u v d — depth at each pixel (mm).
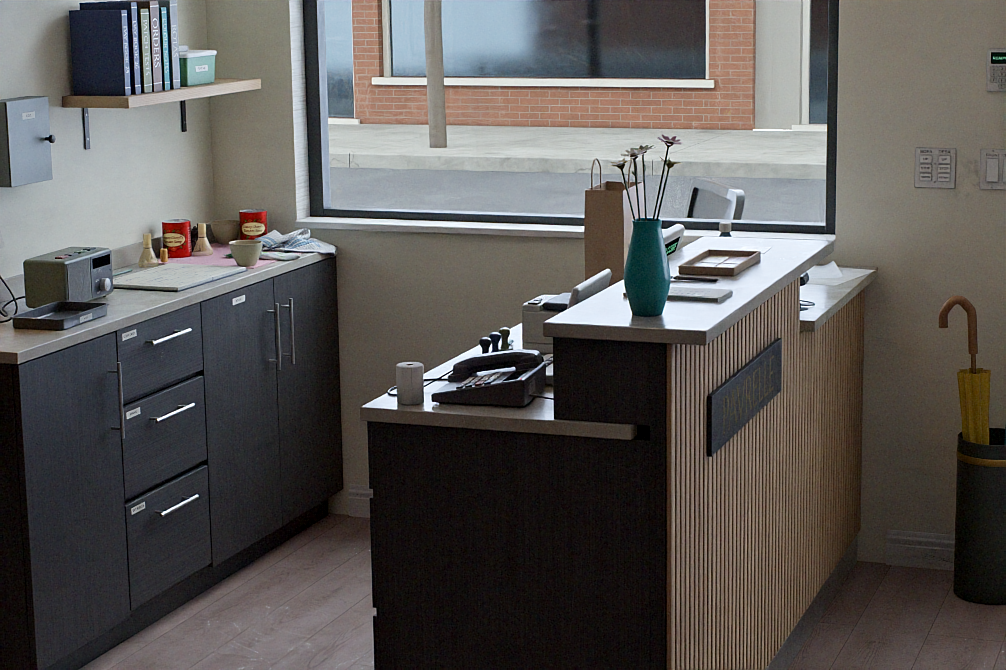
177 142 6334
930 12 5670
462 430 4080
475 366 4257
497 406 4125
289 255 6124
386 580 4204
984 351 5790
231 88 6190
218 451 5749
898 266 5832
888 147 5780
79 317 5106
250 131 6484
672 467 3946
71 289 5307
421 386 4155
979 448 5544
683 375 3987
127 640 5434
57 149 5699
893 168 5786
